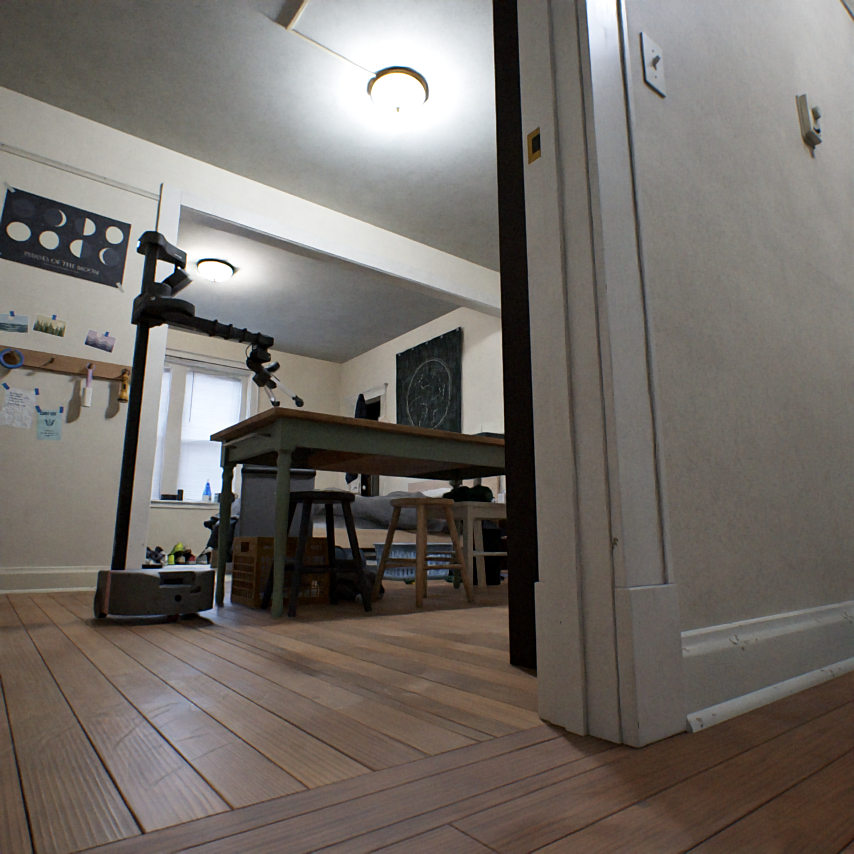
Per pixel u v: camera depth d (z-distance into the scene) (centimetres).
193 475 691.0
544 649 88.7
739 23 150.9
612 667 78.7
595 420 86.2
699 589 94.3
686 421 100.3
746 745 75.7
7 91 321.9
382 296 601.5
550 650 87.2
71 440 313.9
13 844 50.4
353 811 57.4
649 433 89.2
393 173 399.5
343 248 442.3
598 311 89.1
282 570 208.5
